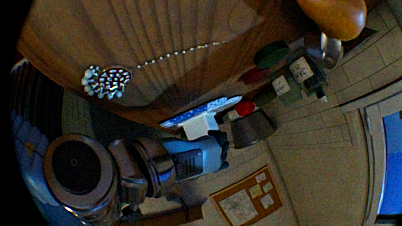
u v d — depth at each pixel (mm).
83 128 657
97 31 50
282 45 175
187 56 131
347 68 286
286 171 808
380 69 171
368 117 284
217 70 196
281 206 794
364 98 243
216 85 259
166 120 334
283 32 156
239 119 722
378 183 192
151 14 66
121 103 149
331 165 429
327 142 436
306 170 606
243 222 713
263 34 146
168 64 128
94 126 696
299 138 607
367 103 234
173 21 81
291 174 756
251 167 874
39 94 92
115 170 63
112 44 68
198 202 726
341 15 53
